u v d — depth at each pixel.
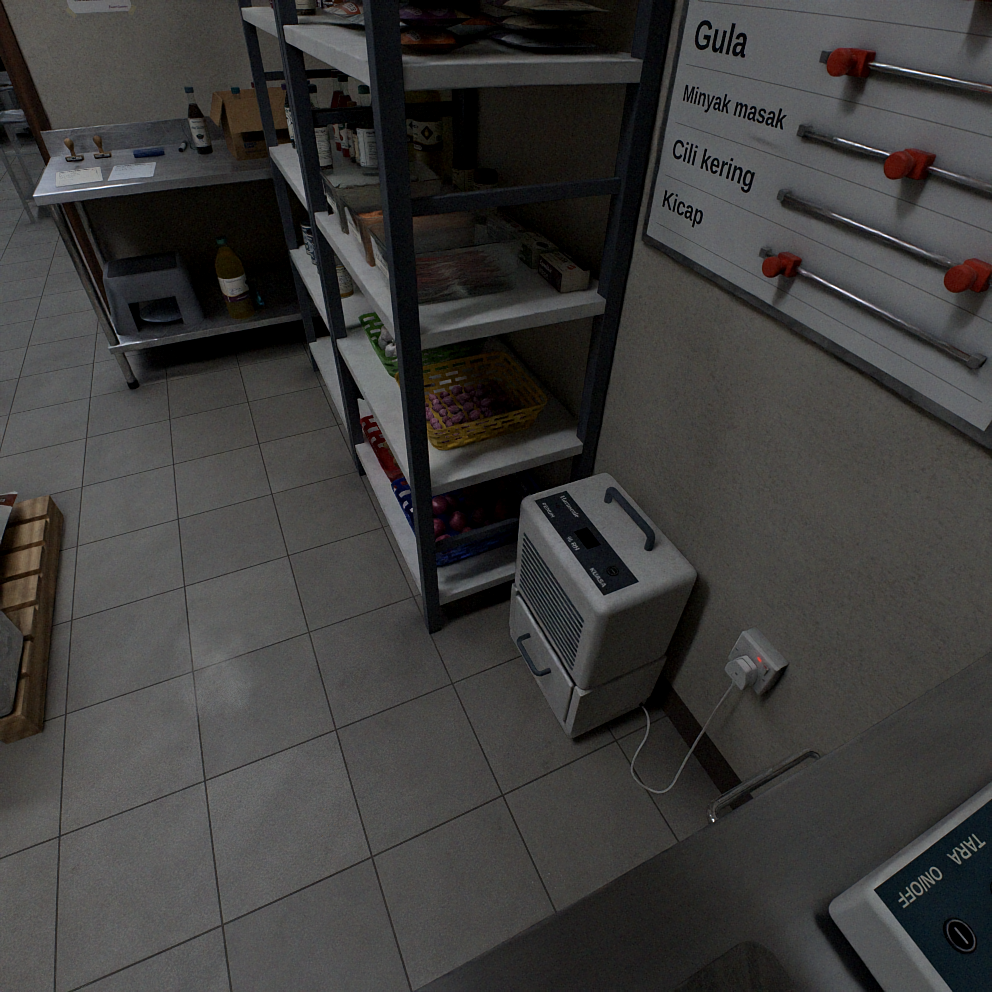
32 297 3.013
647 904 0.396
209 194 2.533
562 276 1.092
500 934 1.086
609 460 1.340
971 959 0.317
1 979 0.996
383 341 1.607
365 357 1.598
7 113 3.714
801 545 0.884
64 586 1.648
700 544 1.115
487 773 1.309
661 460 1.156
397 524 1.677
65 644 1.510
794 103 0.679
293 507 1.912
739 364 0.899
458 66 0.746
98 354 2.594
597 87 1.013
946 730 0.493
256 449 2.126
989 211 0.532
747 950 0.363
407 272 0.898
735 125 0.763
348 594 1.662
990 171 0.522
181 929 1.071
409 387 1.036
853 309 0.688
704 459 1.037
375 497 1.958
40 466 2.025
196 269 2.704
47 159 2.200
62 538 1.782
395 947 1.066
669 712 1.405
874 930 0.345
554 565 1.107
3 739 1.295
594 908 0.394
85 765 1.286
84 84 2.117
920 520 0.698
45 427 2.191
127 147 2.282
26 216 3.957
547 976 0.365
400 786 1.282
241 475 2.020
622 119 0.918
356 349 1.629
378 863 1.169
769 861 0.417
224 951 1.049
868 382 0.712
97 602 1.612
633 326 1.118
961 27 0.507
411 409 1.069
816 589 0.880
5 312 2.883
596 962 0.371
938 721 0.499
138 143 2.290
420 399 1.063
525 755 1.341
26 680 1.351
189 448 2.120
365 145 1.606
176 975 1.018
